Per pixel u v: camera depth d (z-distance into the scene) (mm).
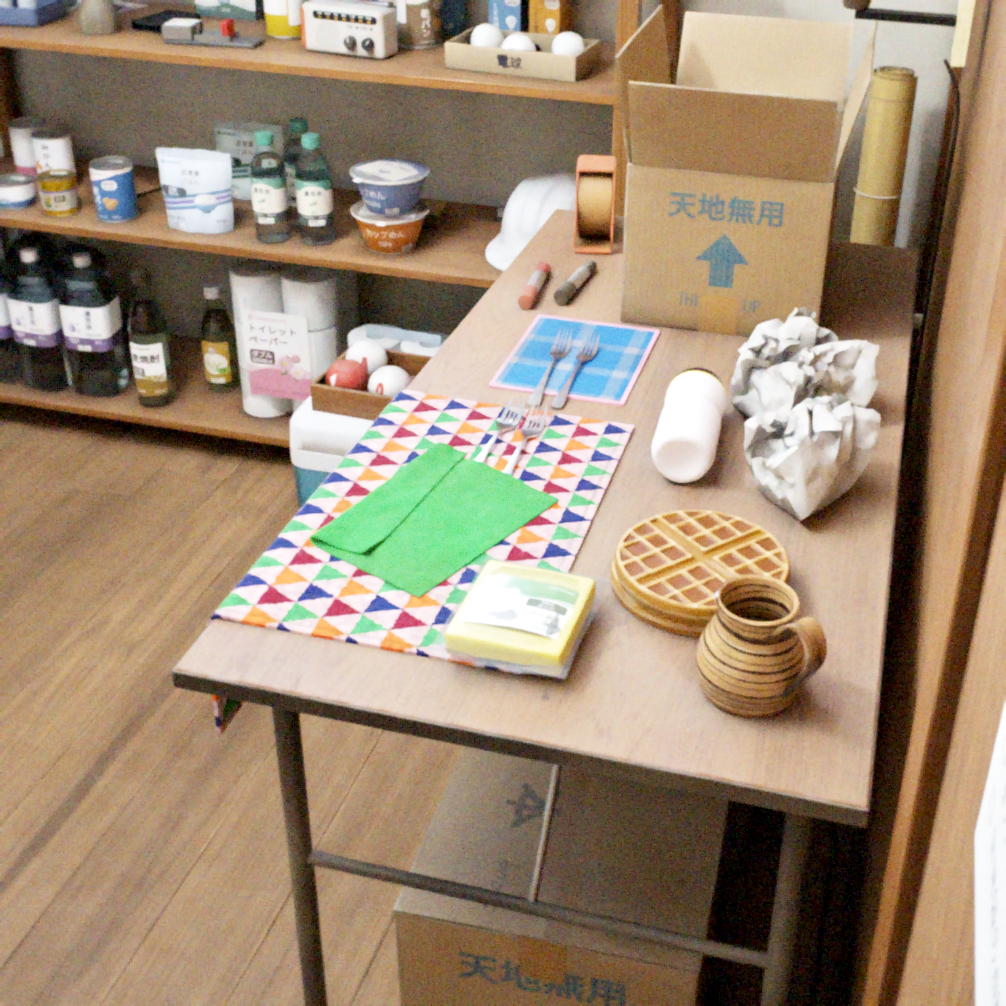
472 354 1798
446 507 1445
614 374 1749
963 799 751
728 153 1740
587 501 1468
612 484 1509
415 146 2965
